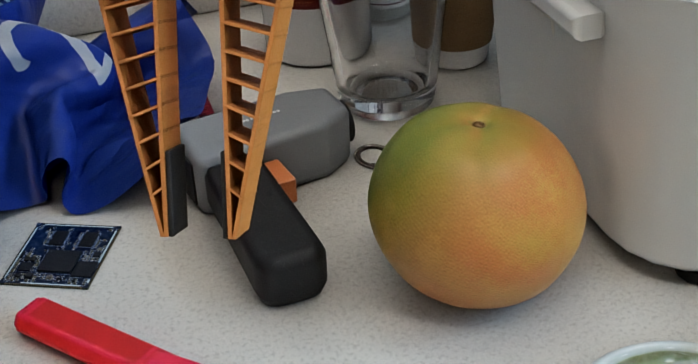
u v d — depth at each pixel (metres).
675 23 0.450
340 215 0.606
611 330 0.509
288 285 0.528
